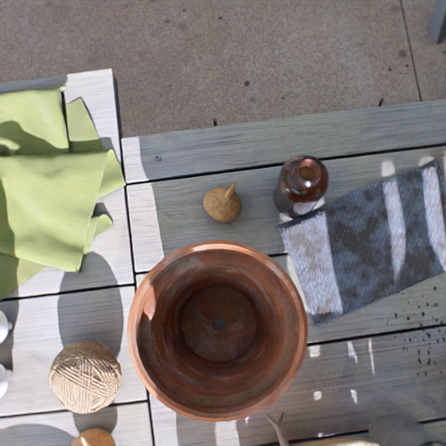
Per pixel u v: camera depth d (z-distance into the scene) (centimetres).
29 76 153.8
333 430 58.2
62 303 60.1
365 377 58.9
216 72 153.7
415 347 59.3
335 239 60.7
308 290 59.9
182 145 62.4
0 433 58.2
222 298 59.3
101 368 53.3
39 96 61.2
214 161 62.1
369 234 60.7
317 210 61.3
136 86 153.2
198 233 61.0
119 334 59.6
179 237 61.0
